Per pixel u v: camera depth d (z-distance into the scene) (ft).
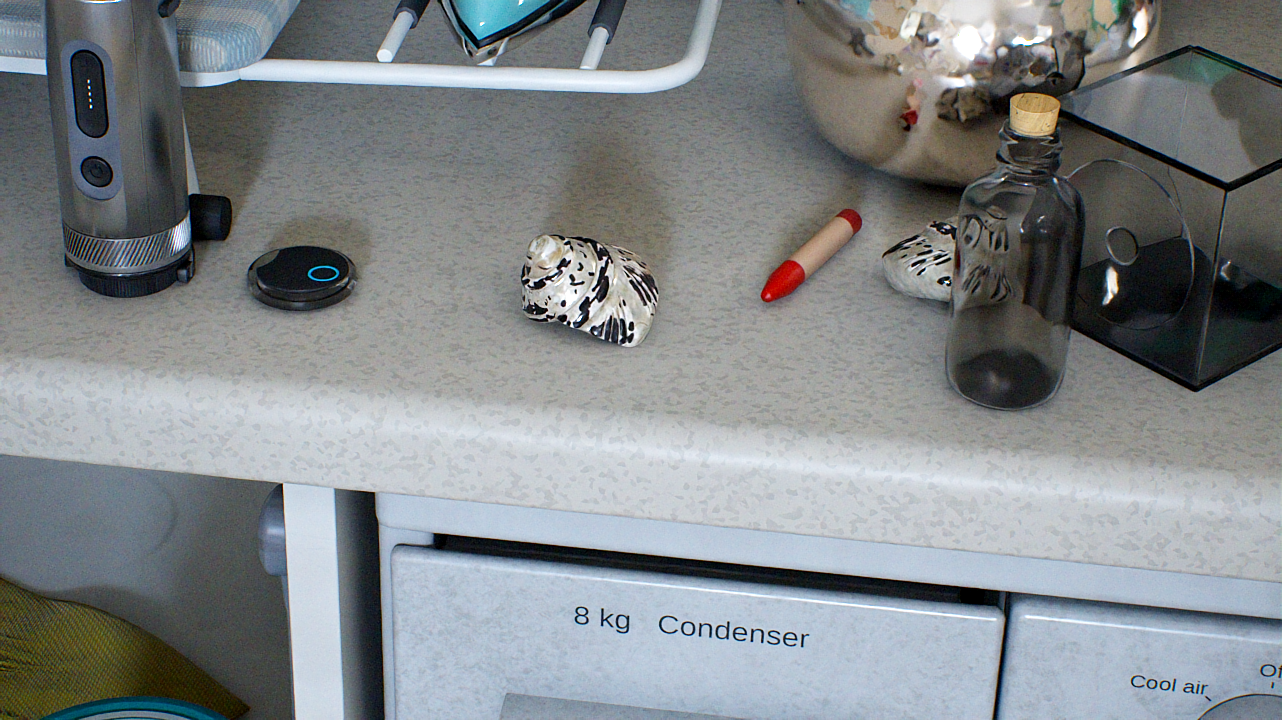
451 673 2.934
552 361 2.721
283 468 2.689
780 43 3.465
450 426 2.640
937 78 2.937
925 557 2.769
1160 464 2.579
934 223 2.851
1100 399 2.684
